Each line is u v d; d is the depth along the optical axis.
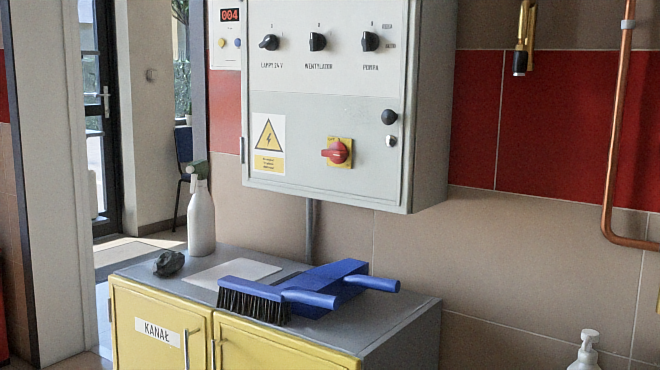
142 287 1.392
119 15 4.222
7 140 2.428
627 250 1.147
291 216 1.620
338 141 1.257
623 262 1.155
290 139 1.338
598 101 1.137
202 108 1.742
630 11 1.050
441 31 1.212
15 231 2.505
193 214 1.574
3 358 2.560
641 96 1.094
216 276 1.452
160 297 1.356
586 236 1.187
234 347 1.238
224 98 1.697
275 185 1.382
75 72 2.518
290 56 1.302
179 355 1.348
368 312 1.265
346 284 1.286
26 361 2.622
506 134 1.248
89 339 2.729
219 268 1.509
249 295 1.227
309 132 1.304
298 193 1.348
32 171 2.418
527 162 1.232
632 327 1.164
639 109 1.099
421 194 1.232
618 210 1.146
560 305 1.238
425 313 1.279
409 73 1.145
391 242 1.450
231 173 1.726
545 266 1.243
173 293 1.358
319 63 1.261
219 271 1.488
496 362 1.340
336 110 1.255
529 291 1.271
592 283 1.194
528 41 1.140
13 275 2.573
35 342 2.536
